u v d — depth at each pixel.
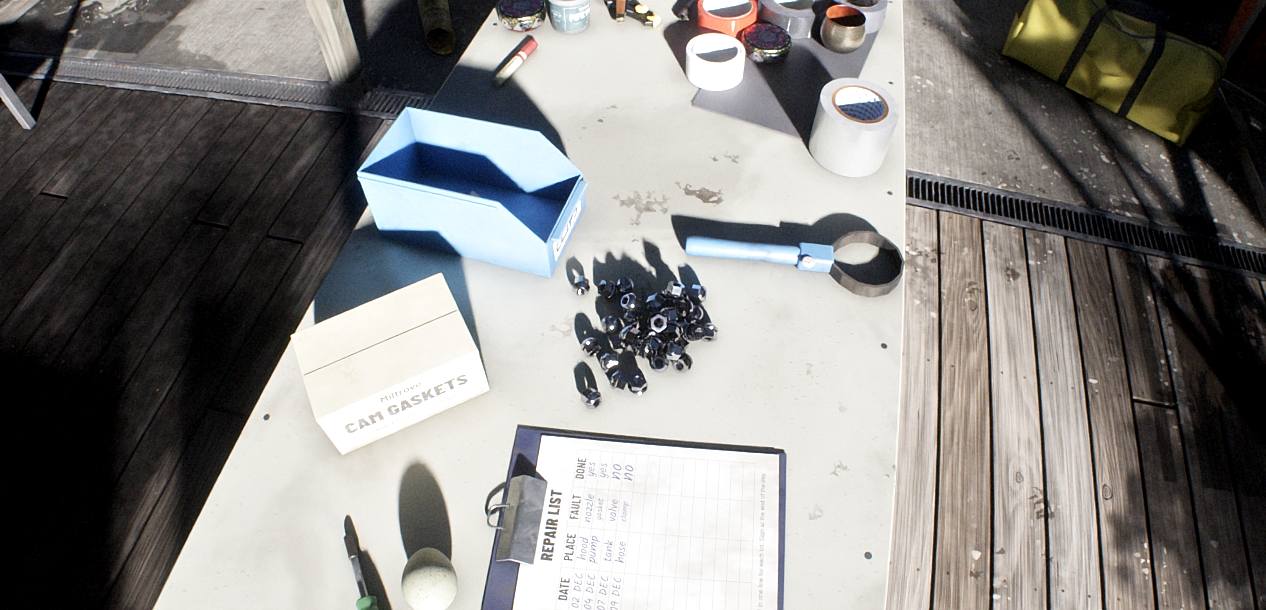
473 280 1.028
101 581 1.564
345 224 2.232
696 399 0.927
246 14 2.944
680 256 1.059
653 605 0.774
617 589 0.784
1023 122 2.586
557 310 1.001
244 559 0.789
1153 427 1.861
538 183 1.096
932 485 1.771
